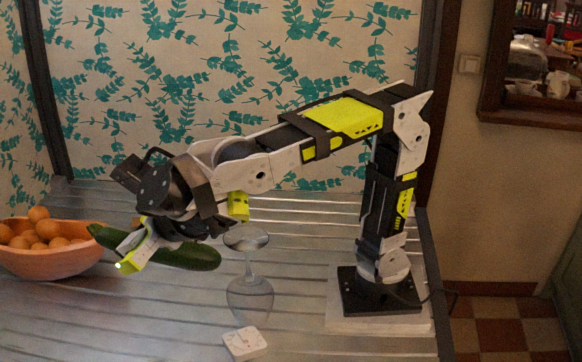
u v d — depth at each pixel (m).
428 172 1.577
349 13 0.993
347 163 1.217
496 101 1.374
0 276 0.944
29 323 0.818
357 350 0.796
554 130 1.433
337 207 1.210
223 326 0.859
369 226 0.794
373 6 0.977
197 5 1.010
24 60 1.069
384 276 0.822
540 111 1.415
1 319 0.818
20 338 0.780
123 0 1.012
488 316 1.794
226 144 0.574
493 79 1.335
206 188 0.514
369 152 1.193
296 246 1.069
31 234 0.933
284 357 0.783
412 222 1.150
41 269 0.886
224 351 0.793
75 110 1.197
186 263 0.688
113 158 1.276
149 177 0.533
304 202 1.231
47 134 1.205
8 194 1.060
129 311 0.873
